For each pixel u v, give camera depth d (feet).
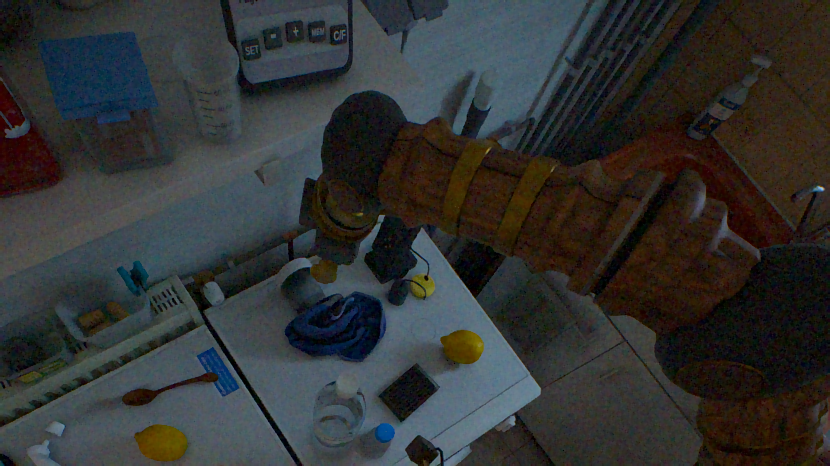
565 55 2.855
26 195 0.978
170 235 2.238
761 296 0.641
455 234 0.854
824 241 3.367
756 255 0.651
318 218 1.141
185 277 2.592
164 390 2.417
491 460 5.534
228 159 1.069
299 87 1.144
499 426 2.932
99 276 2.203
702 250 0.629
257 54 1.006
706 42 3.321
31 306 2.120
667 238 0.626
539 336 4.210
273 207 2.504
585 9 2.572
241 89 1.117
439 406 2.678
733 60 3.250
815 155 3.159
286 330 2.551
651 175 0.642
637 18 2.962
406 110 2.441
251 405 2.522
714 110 3.325
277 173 1.178
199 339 2.565
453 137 0.769
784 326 0.627
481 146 0.740
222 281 2.839
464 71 2.438
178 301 2.410
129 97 0.862
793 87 3.069
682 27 2.891
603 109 3.887
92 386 2.419
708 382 0.743
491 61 2.494
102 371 2.466
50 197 0.985
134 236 2.111
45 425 2.346
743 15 3.086
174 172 1.041
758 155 3.420
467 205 0.779
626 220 0.645
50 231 0.968
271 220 2.593
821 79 2.943
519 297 4.152
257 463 2.454
